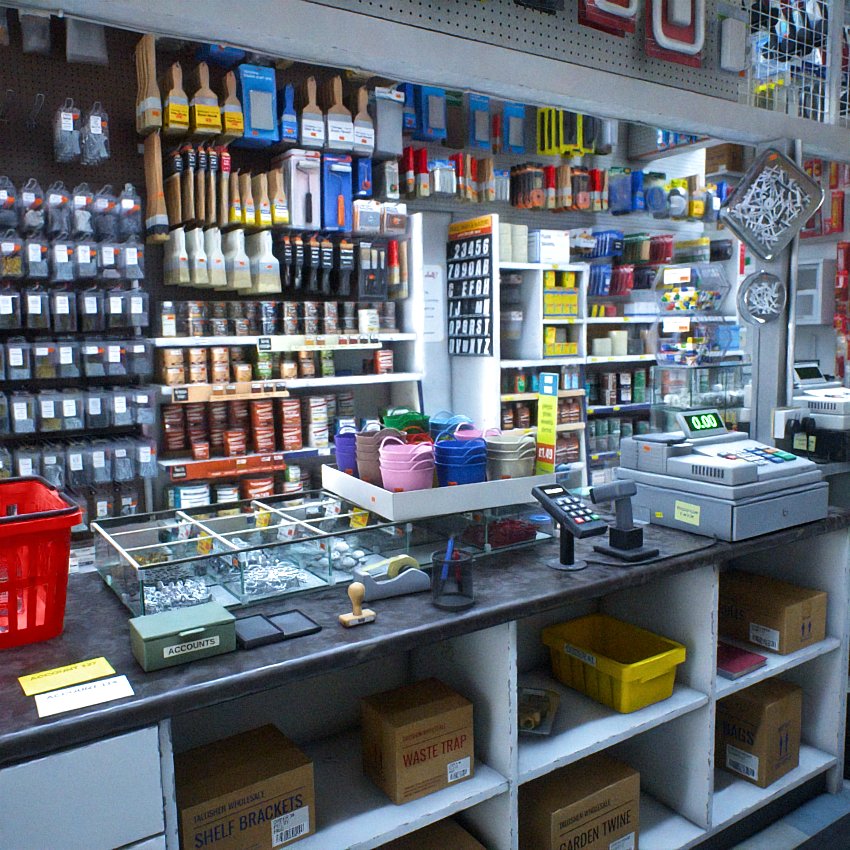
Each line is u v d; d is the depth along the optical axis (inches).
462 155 159.41
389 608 58.69
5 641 52.41
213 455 137.59
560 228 185.56
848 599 88.04
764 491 77.17
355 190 146.79
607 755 75.31
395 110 145.67
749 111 92.11
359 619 55.19
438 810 58.23
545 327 167.58
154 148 123.98
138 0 54.28
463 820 68.02
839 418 99.60
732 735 86.26
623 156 194.84
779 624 84.21
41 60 122.91
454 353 169.83
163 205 125.43
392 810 58.27
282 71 144.59
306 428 149.45
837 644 87.98
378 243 147.72
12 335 124.17
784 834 83.59
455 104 162.57
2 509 64.66
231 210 133.06
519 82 73.10
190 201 128.62
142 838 45.22
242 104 131.89
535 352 168.14
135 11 54.78
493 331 159.02
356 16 63.41
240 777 53.30
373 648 52.57
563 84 76.07
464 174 159.08
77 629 55.75
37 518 51.73
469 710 61.43
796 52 103.28
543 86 74.72
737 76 85.79
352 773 63.32
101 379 132.10
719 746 87.72
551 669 82.03
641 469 84.07
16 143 122.06
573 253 179.53
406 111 151.45
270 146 139.90
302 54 63.80
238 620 55.33
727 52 82.91
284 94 134.12
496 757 63.08
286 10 60.16
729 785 84.71
